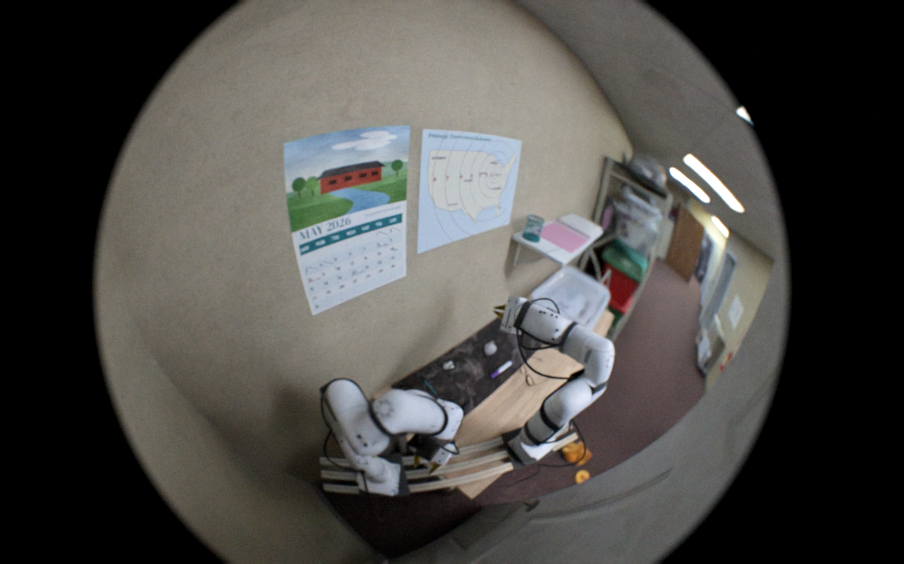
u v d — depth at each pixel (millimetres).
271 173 338
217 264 322
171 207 148
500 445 772
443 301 949
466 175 696
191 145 122
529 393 978
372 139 451
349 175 467
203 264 289
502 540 354
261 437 580
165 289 189
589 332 482
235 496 165
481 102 566
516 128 720
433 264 806
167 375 187
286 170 358
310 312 570
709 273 3211
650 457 178
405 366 1001
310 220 458
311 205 442
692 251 3713
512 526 438
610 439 1405
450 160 627
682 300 3329
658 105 537
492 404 937
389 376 960
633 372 2005
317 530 442
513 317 718
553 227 1196
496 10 278
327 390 420
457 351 1157
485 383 1019
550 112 790
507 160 780
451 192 695
